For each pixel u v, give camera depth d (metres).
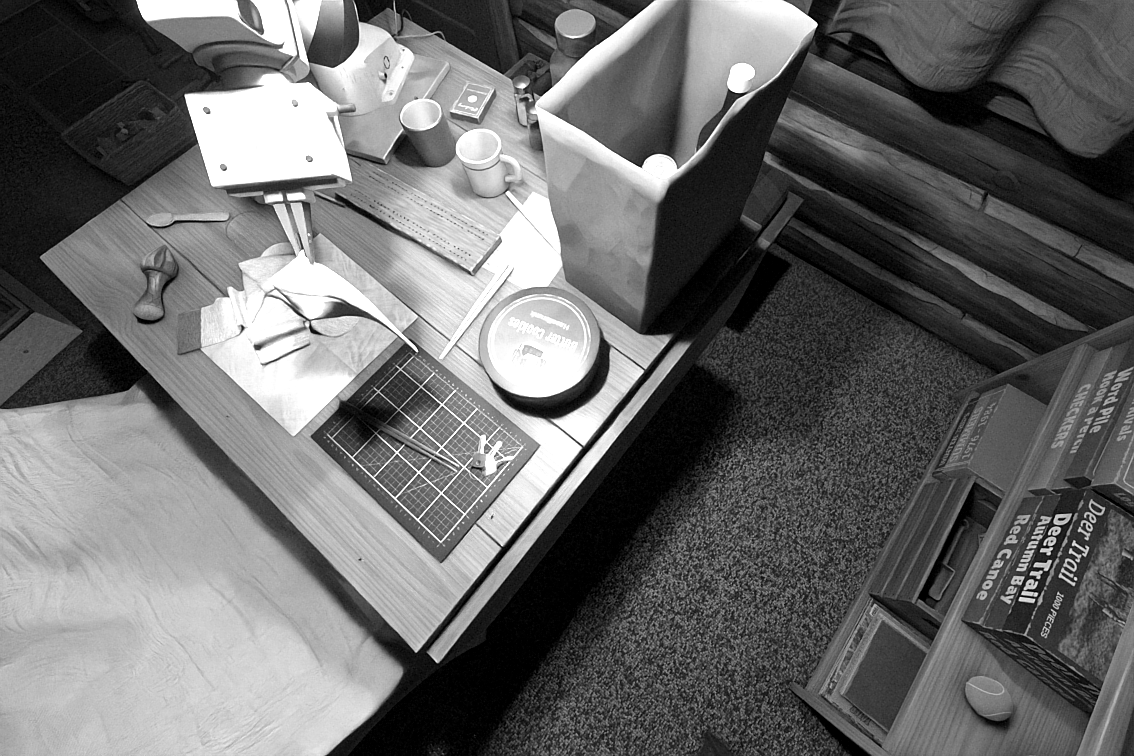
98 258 0.879
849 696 1.121
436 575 0.671
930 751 0.827
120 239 0.894
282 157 0.425
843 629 1.211
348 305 0.510
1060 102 0.793
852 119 1.197
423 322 0.816
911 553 1.174
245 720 0.736
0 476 0.844
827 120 1.260
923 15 0.816
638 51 0.594
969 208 1.189
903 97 1.095
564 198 0.603
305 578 0.943
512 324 0.732
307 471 0.728
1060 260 1.138
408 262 0.860
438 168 0.938
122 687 0.730
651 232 0.541
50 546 0.830
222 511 0.994
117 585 0.865
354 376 0.779
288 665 0.831
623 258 0.633
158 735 0.688
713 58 0.655
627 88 0.631
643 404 0.788
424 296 0.834
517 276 0.844
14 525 0.818
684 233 0.611
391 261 0.862
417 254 0.866
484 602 0.685
